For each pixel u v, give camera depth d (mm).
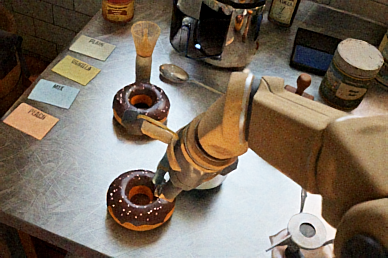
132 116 474
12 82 1211
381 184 211
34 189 709
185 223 706
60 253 1586
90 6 1310
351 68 835
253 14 858
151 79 901
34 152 754
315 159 258
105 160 762
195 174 476
